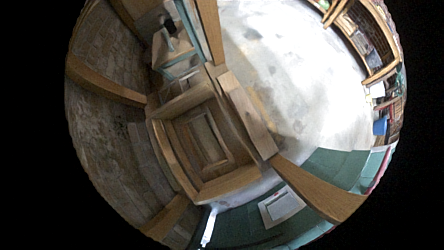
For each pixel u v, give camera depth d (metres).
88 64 0.130
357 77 0.736
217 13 0.277
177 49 0.439
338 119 0.598
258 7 1.024
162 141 0.298
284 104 0.653
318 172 0.332
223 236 0.151
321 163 0.373
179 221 0.174
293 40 0.846
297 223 0.108
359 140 0.494
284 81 0.707
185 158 0.365
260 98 0.668
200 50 0.481
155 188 0.252
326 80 0.713
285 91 0.683
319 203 0.069
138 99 0.413
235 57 0.770
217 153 0.406
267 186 0.472
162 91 0.502
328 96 0.666
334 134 0.560
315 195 0.097
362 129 0.528
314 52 0.809
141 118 0.456
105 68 0.260
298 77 0.718
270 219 0.208
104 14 0.181
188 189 0.239
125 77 0.425
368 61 0.549
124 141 0.262
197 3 0.216
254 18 0.939
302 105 0.648
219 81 0.504
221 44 0.421
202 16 0.261
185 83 0.520
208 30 0.322
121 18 0.395
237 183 0.259
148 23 0.589
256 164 0.332
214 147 0.415
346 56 0.831
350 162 0.193
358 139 0.501
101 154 0.100
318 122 0.602
